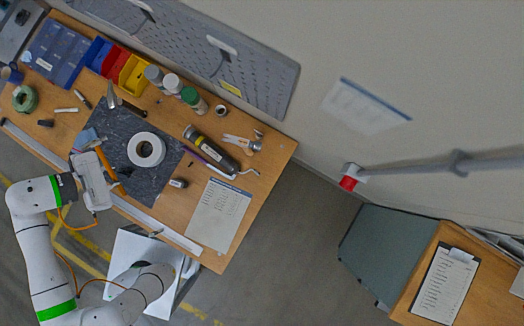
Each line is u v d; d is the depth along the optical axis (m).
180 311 2.027
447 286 1.033
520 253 0.840
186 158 1.227
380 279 1.270
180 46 0.755
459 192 0.680
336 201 2.071
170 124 1.235
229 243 1.206
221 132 1.233
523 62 0.228
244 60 0.599
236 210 1.214
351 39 0.362
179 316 2.025
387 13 0.282
